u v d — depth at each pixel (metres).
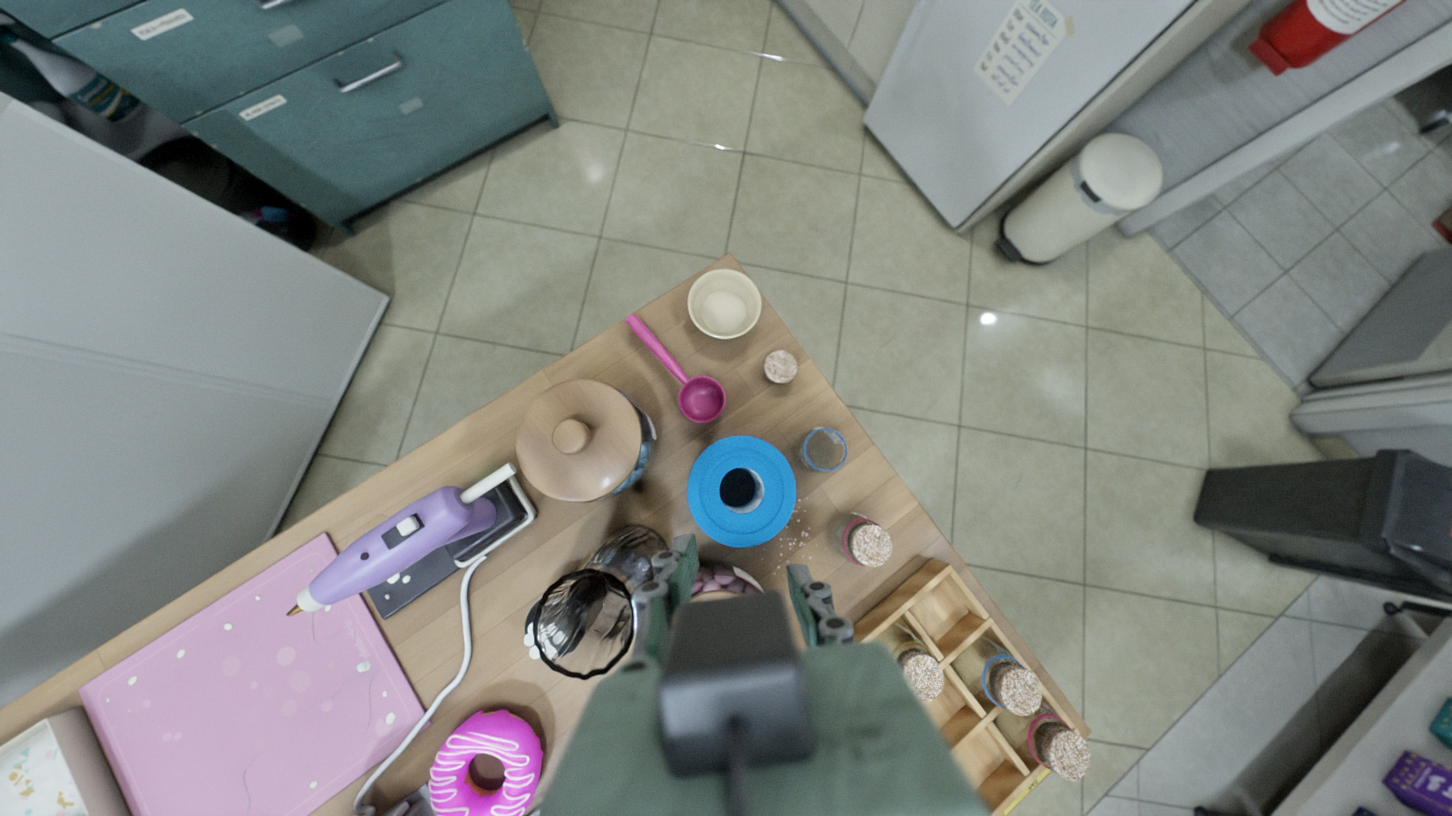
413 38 1.092
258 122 1.048
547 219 1.515
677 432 0.507
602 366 0.517
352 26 1.004
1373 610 1.421
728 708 0.088
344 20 0.988
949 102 1.289
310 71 1.027
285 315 1.126
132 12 0.806
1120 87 0.995
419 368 1.394
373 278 1.441
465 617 0.453
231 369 1.046
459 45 1.164
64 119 1.176
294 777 0.421
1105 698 1.325
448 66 1.190
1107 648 1.352
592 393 0.386
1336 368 1.509
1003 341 1.525
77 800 0.409
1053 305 1.562
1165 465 1.474
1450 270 1.525
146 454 0.941
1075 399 1.500
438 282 1.451
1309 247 1.668
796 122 1.644
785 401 0.521
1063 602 1.371
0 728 0.418
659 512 0.489
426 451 0.488
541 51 1.640
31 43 1.096
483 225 1.497
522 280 1.468
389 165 1.318
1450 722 1.178
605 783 0.090
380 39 1.054
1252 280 1.627
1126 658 1.350
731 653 0.095
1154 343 1.556
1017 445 1.458
